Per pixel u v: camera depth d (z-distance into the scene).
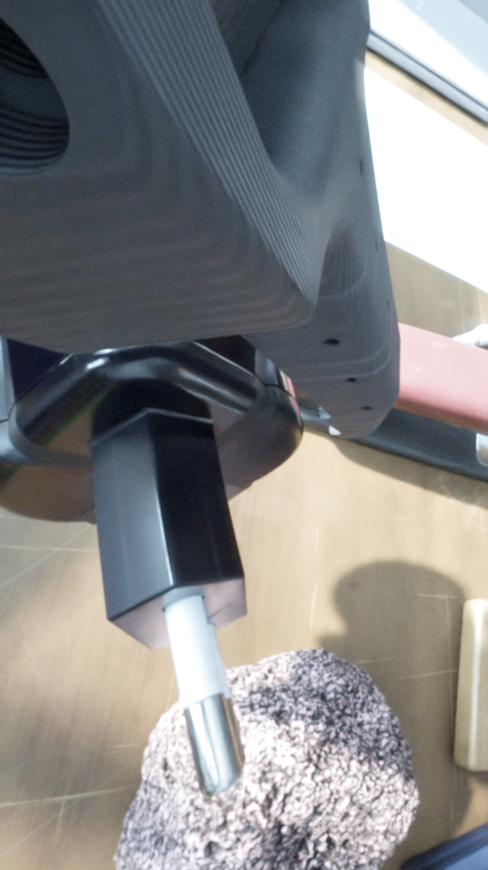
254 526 0.148
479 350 0.182
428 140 0.355
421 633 0.165
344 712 0.101
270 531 0.150
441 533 0.192
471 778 0.147
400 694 0.149
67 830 0.087
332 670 0.109
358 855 0.090
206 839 0.069
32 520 0.110
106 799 0.093
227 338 0.055
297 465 0.168
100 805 0.092
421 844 0.128
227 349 0.054
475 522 0.206
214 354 0.051
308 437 0.177
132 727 0.103
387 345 0.052
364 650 0.149
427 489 0.199
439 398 0.162
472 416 0.168
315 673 0.108
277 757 0.081
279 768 0.081
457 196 0.337
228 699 0.051
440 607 0.175
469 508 0.208
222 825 0.072
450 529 0.196
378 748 0.102
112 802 0.094
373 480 0.185
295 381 0.052
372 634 0.154
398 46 0.375
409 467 0.199
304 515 0.161
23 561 0.105
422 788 0.137
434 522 0.193
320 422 0.175
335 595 0.153
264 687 0.097
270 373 0.064
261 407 0.059
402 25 0.400
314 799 0.083
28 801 0.085
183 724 0.086
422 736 0.145
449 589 0.181
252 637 0.131
